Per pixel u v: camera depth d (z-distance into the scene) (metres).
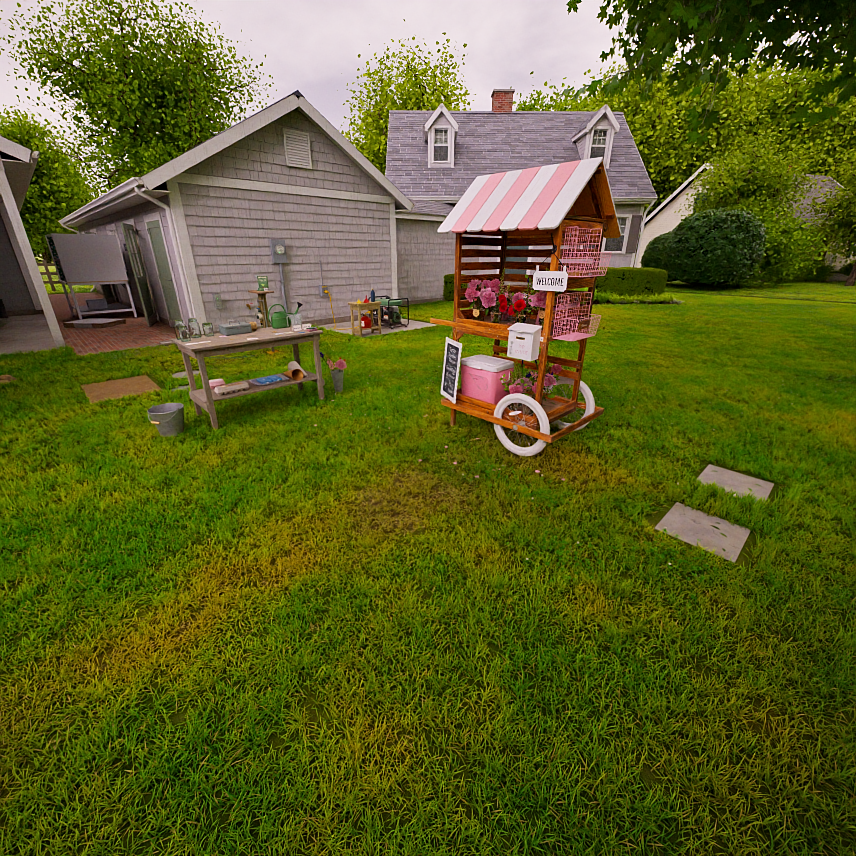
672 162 29.889
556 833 1.125
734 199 19.247
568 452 3.263
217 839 1.123
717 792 1.199
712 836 1.131
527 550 2.201
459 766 1.283
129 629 1.736
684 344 7.069
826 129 30.141
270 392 4.590
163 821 1.150
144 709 1.441
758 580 2.008
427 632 1.713
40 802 1.196
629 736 1.364
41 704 1.437
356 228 8.964
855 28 3.365
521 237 3.614
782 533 2.354
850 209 18.642
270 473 2.980
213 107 23.522
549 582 1.993
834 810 1.173
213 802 1.194
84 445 3.401
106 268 9.337
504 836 1.130
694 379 5.218
